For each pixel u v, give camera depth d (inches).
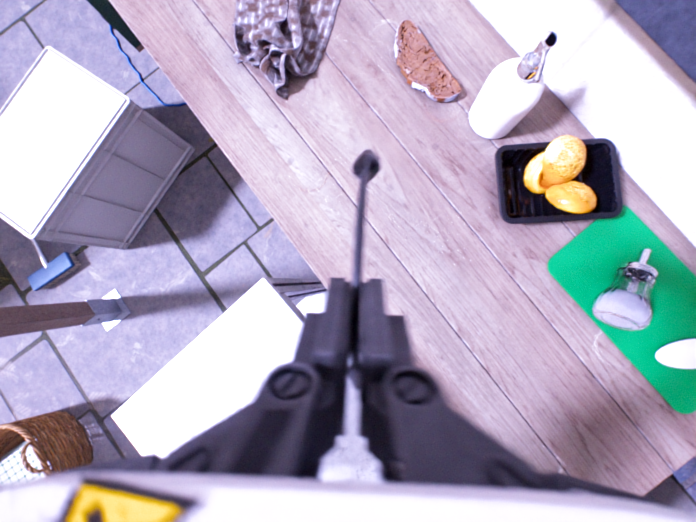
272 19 24.62
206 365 21.95
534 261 22.01
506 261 22.13
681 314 20.99
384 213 22.94
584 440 20.90
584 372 21.23
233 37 24.80
